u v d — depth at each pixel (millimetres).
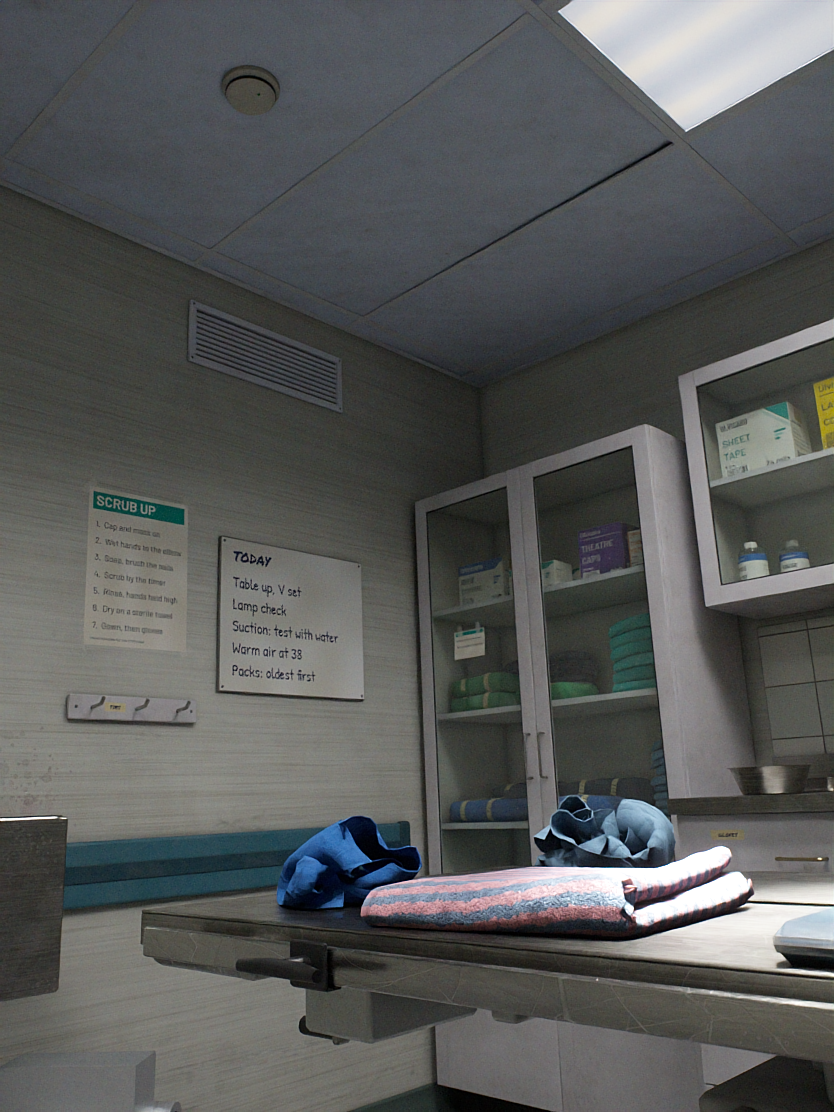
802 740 2678
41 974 1654
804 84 2240
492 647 2987
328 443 3137
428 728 3115
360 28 2027
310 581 2936
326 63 2119
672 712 2506
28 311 2454
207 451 2773
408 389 3493
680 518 2742
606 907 610
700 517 2660
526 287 3083
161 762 2456
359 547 3139
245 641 2712
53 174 2449
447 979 599
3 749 2176
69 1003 2163
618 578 2699
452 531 3193
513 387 3683
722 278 3078
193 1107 2323
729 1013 471
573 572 2813
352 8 1975
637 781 2553
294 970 654
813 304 2872
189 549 2656
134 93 2185
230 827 2563
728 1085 679
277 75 2148
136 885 2314
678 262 2973
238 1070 2430
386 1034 967
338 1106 2624
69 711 2292
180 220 2661
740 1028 466
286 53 2086
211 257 2855
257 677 2715
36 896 1675
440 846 3001
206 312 2871
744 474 2595
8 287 2427
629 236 2824
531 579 2912
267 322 3053
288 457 2996
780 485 2517
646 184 2585
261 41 2051
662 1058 2372
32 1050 2086
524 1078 2644
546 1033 2617
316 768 2816
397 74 2159
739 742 2713
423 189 2582
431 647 3169
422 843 3062
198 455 2746
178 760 2493
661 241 2856
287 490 2964
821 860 1991
